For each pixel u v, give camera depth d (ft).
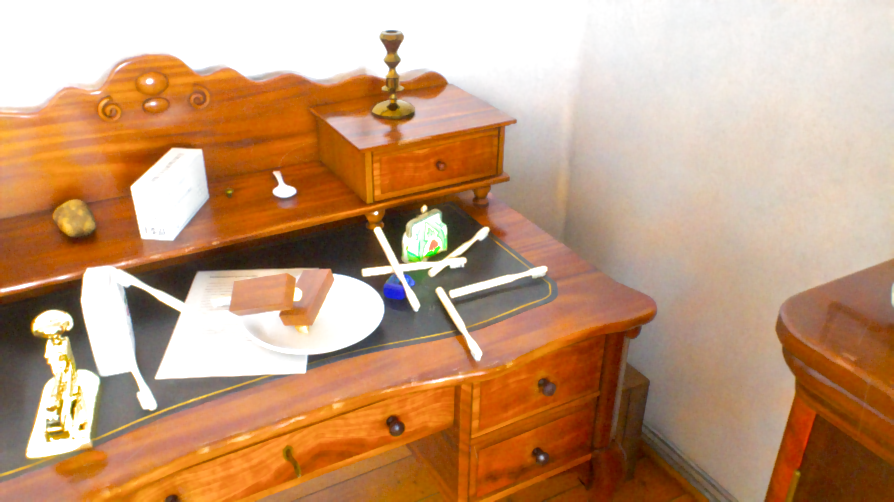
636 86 5.893
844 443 2.454
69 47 4.594
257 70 5.191
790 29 4.652
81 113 4.504
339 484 6.436
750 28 4.892
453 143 4.870
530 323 4.090
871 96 4.316
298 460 3.681
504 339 3.966
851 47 4.351
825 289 2.612
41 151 4.489
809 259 4.903
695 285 5.831
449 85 5.571
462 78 6.003
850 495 2.482
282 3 5.082
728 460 5.958
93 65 4.697
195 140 4.892
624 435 6.165
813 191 4.766
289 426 3.437
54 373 3.435
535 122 6.541
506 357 3.825
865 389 2.228
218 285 4.378
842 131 4.512
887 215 4.392
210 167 5.015
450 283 4.424
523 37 6.113
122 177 4.773
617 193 6.373
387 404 3.807
